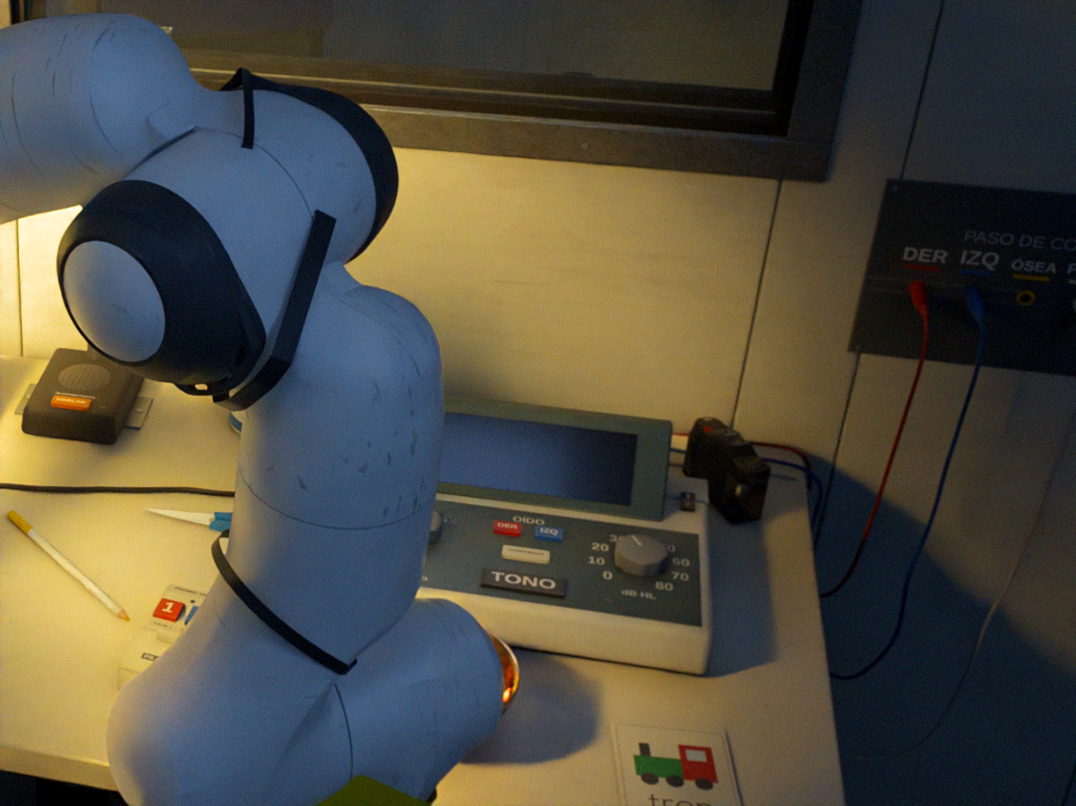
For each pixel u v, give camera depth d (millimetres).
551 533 1629
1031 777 1960
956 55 1614
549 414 1687
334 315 951
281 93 1012
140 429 1905
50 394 1905
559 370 1879
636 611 1538
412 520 988
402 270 1873
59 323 2025
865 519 1864
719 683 1536
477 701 1111
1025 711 1922
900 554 1873
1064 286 1685
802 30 1649
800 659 1558
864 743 1999
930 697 1947
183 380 949
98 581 1686
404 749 1097
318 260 948
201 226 913
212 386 957
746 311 1789
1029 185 1652
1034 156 1638
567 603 1551
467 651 1115
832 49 1634
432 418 962
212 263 911
